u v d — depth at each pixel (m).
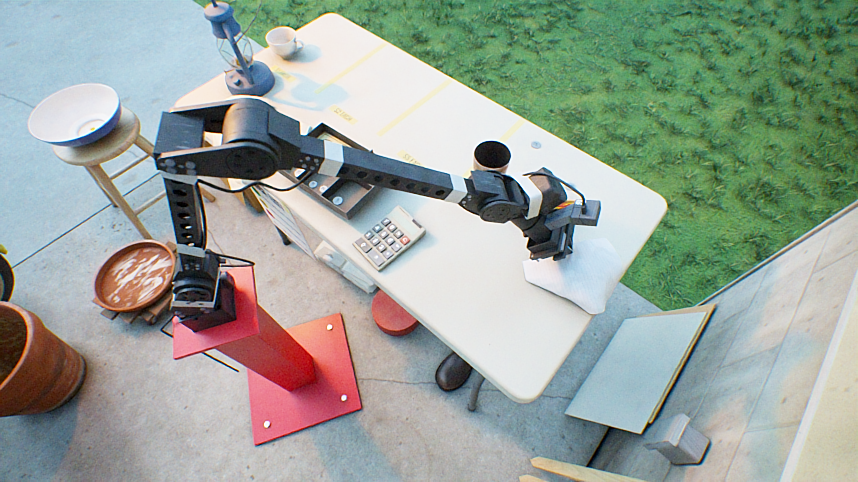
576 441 1.364
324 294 1.637
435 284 0.856
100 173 1.485
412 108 1.127
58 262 1.715
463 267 0.876
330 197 0.934
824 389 0.601
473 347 0.788
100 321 1.582
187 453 1.349
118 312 1.519
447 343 0.815
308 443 1.363
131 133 1.480
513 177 0.731
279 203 1.005
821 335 0.705
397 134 1.077
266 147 0.479
